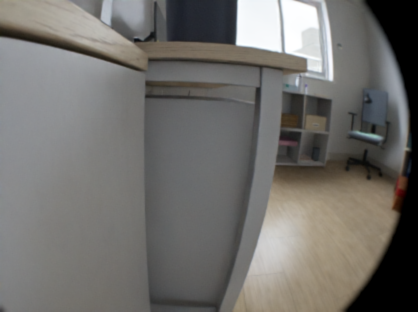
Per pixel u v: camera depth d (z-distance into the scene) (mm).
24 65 63
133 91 218
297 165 2007
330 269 629
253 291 626
